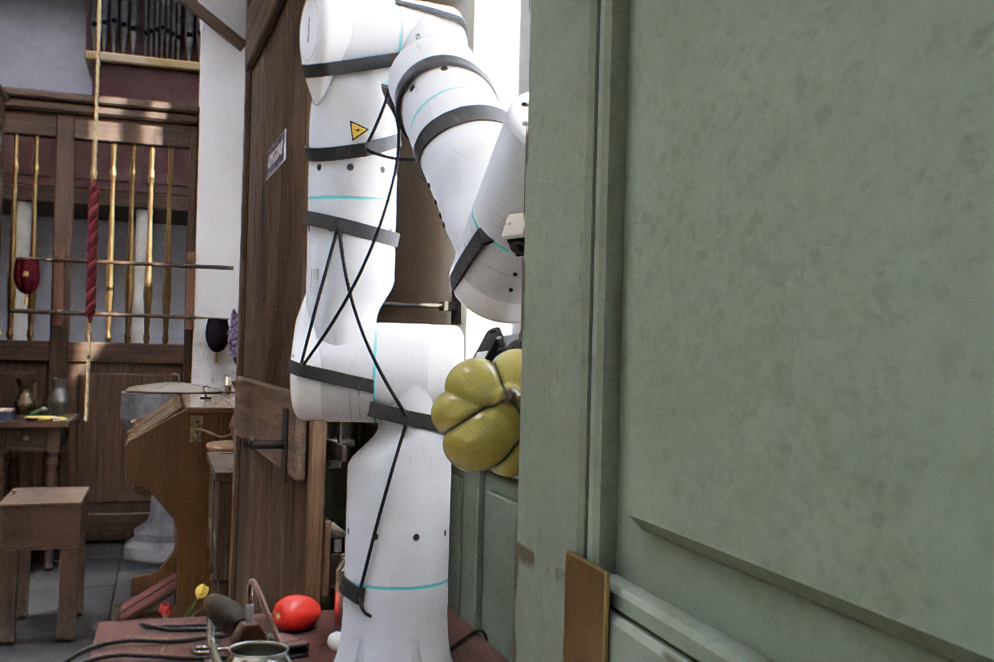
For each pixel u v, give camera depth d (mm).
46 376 6248
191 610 4012
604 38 539
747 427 392
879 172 321
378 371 1196
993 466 272
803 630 369
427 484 1235
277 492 2000
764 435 380
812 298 353
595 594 508
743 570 404
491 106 1078
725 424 408
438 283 1960
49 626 4399
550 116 607
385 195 1246
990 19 278
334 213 1227
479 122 1064
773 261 378
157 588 4534
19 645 4121
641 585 503
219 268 6329
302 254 1814
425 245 2067
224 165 6429
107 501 6326
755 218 391
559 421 575
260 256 2365
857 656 339
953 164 289
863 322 326
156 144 6422
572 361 558
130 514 6351
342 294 1230
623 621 489
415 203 2161
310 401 1234
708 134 430
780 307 372
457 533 1831
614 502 534
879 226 320
